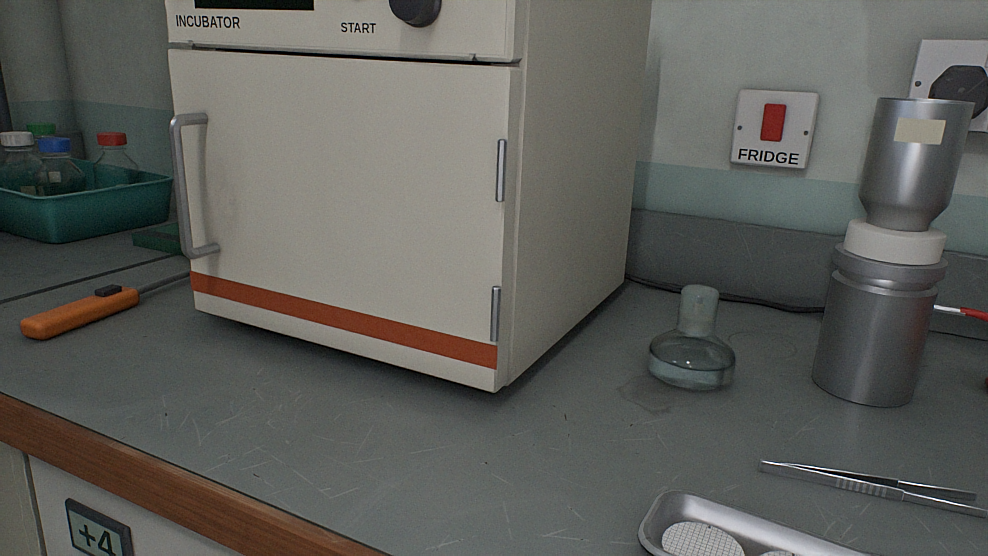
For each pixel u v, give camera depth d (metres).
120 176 1.133
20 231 0.965
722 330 0.738
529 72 0.496
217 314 0.674
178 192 0.599
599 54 0.619
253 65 0.570
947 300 0.744
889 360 0.573
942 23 0.698
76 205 0.945
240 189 0.614
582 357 0.659
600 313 0.773
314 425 0.524
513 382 0.604
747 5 0.774
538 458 0.493
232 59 0.579
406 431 0.521
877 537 0.426
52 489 0.611
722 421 0.553
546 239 0.583
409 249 0.545
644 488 0.464
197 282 0.674
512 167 0.498
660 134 0.855
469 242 0.518
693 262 0.859
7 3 1.237
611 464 0.489
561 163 0.583
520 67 0.489
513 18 0.461
